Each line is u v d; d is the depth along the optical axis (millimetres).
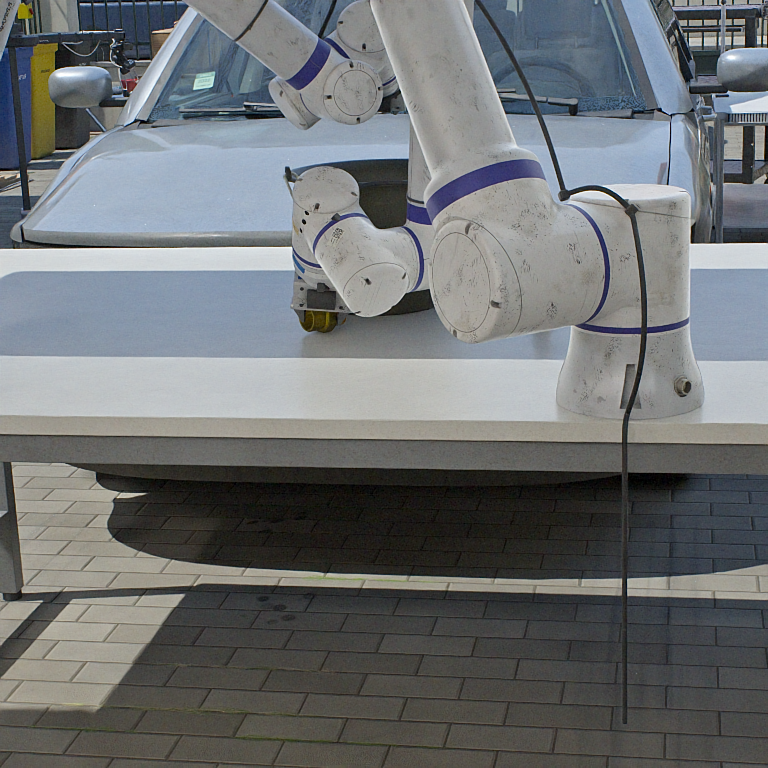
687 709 3097
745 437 2089
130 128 4723
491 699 3171
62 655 3450
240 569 3895
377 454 2191
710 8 8734
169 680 3310
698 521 4094
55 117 12766
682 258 2116
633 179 3840
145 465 3871
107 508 4368
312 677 3298
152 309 2906
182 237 3730
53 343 2676
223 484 4529
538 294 1995
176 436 2225
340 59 2524
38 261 3421
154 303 2956
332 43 2653
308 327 2673
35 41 8288
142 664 3391
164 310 2894
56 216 3914
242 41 2476
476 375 2370
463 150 2045
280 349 2574
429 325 2697
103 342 2669
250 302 2932
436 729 3057
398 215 2713
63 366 2520
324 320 2653
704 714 3075
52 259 3438
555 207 2054
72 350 2622
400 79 2111
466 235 1996
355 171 2954
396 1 2099
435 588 3732
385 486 4457
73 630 3578
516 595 3673
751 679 3212
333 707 3163
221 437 2223
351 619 3577
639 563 3833
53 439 2267
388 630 3512
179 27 4941
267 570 3882
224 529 4172
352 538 4072
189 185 3946
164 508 4350
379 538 4064
